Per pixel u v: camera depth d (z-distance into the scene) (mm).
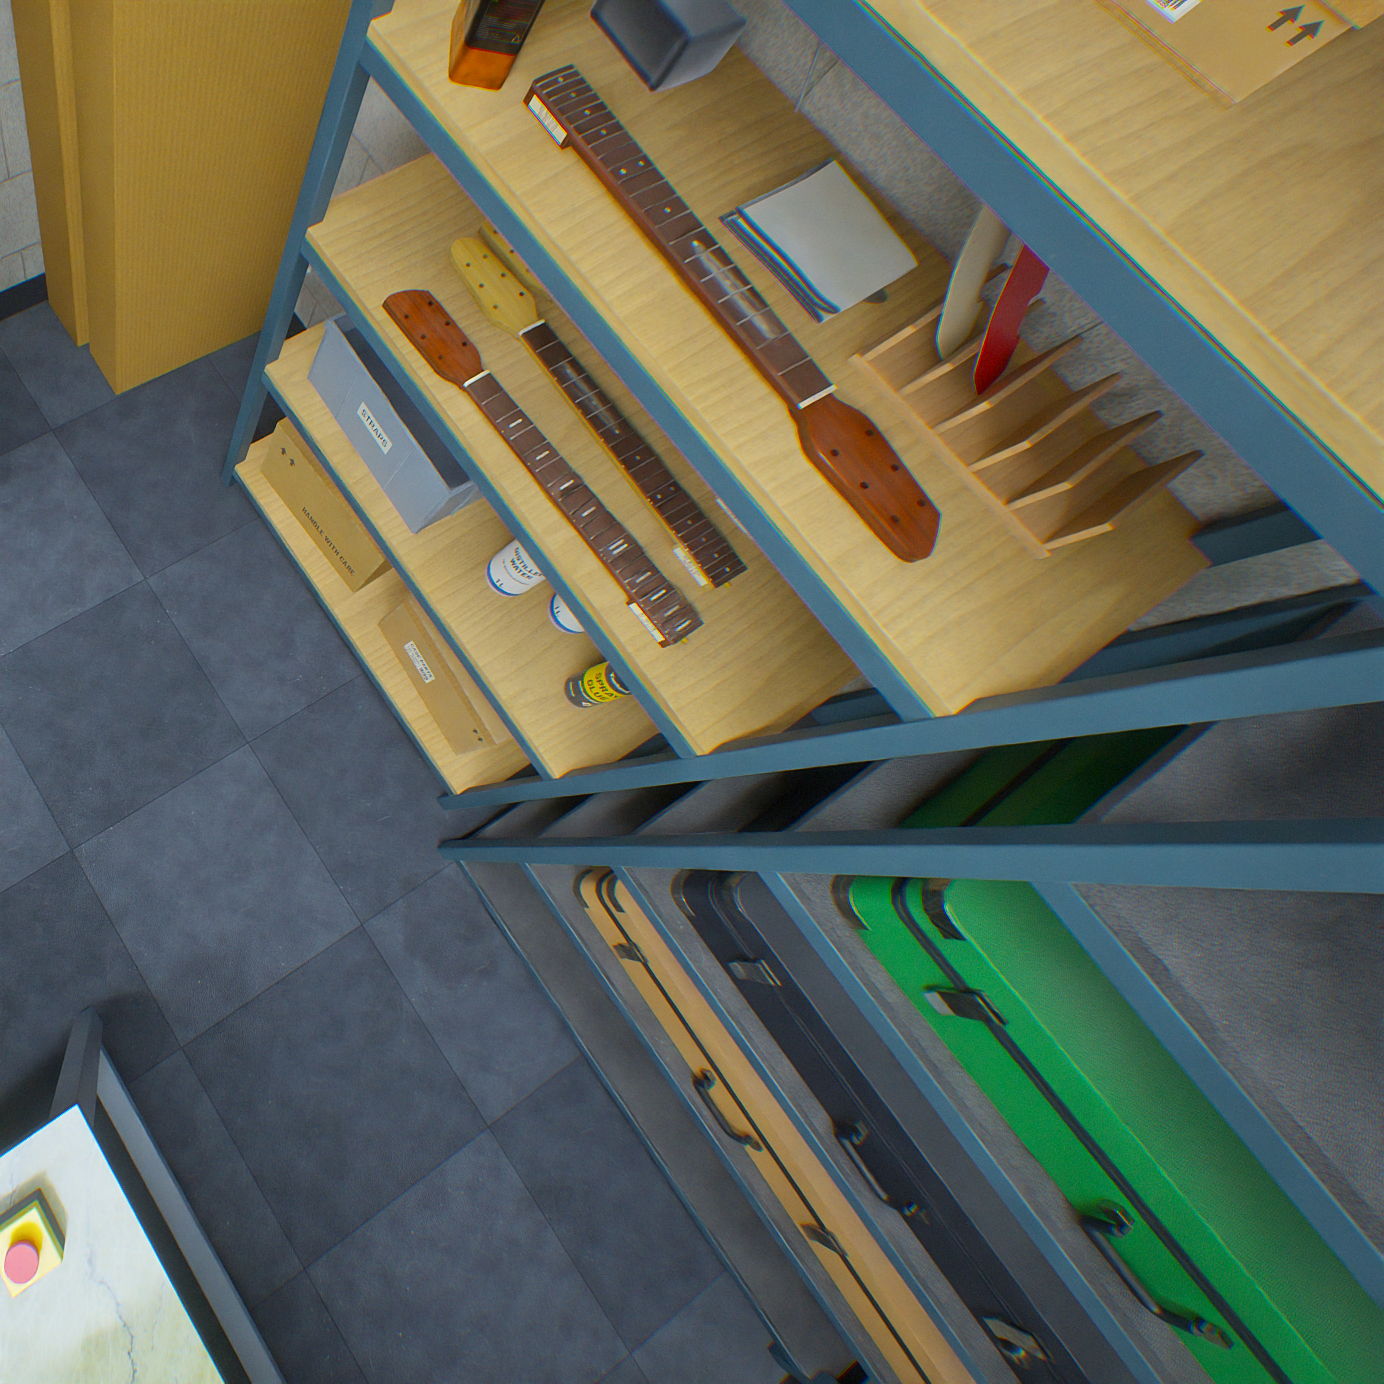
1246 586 763
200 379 2066
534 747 1324
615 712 1342
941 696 690
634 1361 1532
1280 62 456
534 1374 1517
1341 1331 659
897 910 784
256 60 1304
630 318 779
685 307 787
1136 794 612
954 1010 775
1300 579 730
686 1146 1551
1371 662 459
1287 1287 666
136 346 1881
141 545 1930
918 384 740
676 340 775
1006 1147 800
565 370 1090
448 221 1176
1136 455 772
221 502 1974
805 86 850
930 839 702
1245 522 712
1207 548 741
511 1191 1599
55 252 1829
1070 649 710
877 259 800
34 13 1291
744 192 832
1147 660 822
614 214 813
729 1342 1551
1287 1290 665
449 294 1140
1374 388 428
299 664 1872
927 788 898
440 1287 1546
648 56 845
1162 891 593
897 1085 955
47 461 1975
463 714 1598
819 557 723
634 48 854
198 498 1973
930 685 693
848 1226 1163
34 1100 1590
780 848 852
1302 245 453
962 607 715
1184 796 614
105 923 1689
